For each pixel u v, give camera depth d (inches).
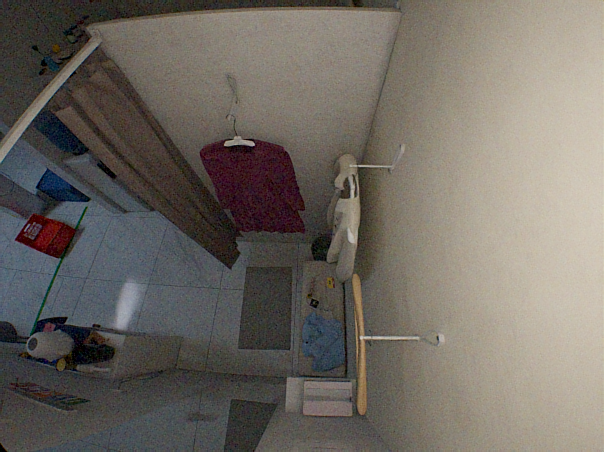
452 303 17.23
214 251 75.33
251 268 96.52
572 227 8.64
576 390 7.55
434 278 20.16
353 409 42.35
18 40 58.53
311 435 32.28
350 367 60.11
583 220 8.18
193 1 94.95
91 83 29.28
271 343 82.96
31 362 51.53
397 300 28.93
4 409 22.08
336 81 36.68
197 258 99.07
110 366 52.86
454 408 15.65
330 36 30.81
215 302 90.30
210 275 95.50
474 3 14.42
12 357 50.65
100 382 48.21
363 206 51.10
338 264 48.23
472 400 13.87
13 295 90.22
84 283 93.72
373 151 43.16
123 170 35.13
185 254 99.99
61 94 26.80
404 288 26.87
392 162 31.07
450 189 18.12
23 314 86.46
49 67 62.11
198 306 89.58
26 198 102.05
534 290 10.33
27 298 89.87
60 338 50.62
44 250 92.21
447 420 16.30
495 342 12.56
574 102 8.45
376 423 34.26
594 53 7.35
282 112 42.37
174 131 46.96
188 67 35.03
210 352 81.75
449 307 17.59
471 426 13.56
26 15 59.19
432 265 20.62
